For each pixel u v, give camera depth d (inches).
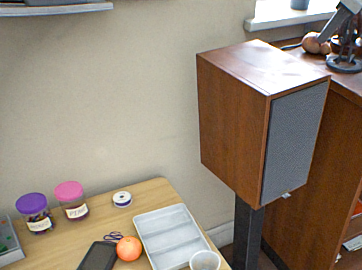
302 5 42.75
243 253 48.21
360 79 35.31
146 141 42.73
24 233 37.67
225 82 31.24
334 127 37.56
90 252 35.36
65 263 35.13
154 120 41.59
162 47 37.02
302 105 30.70
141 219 39.31
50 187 40.00
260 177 33.24
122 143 41.26
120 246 34.24
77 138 38.18
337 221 42.28
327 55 39.55
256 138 30.92
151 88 39.06
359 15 37.54
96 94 36.43
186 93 41.63
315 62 37.97
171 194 43.16
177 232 38.49
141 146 42.79
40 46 31.53
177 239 37.76
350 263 55.93
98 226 38.84
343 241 44.62
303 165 36.42
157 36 36.10
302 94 29.86
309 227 47.77
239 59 32.61
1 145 34.76
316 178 42.96
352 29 37.87
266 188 34.53
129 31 34.47
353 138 35.80
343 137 36.92
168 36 36.66
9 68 31.37
